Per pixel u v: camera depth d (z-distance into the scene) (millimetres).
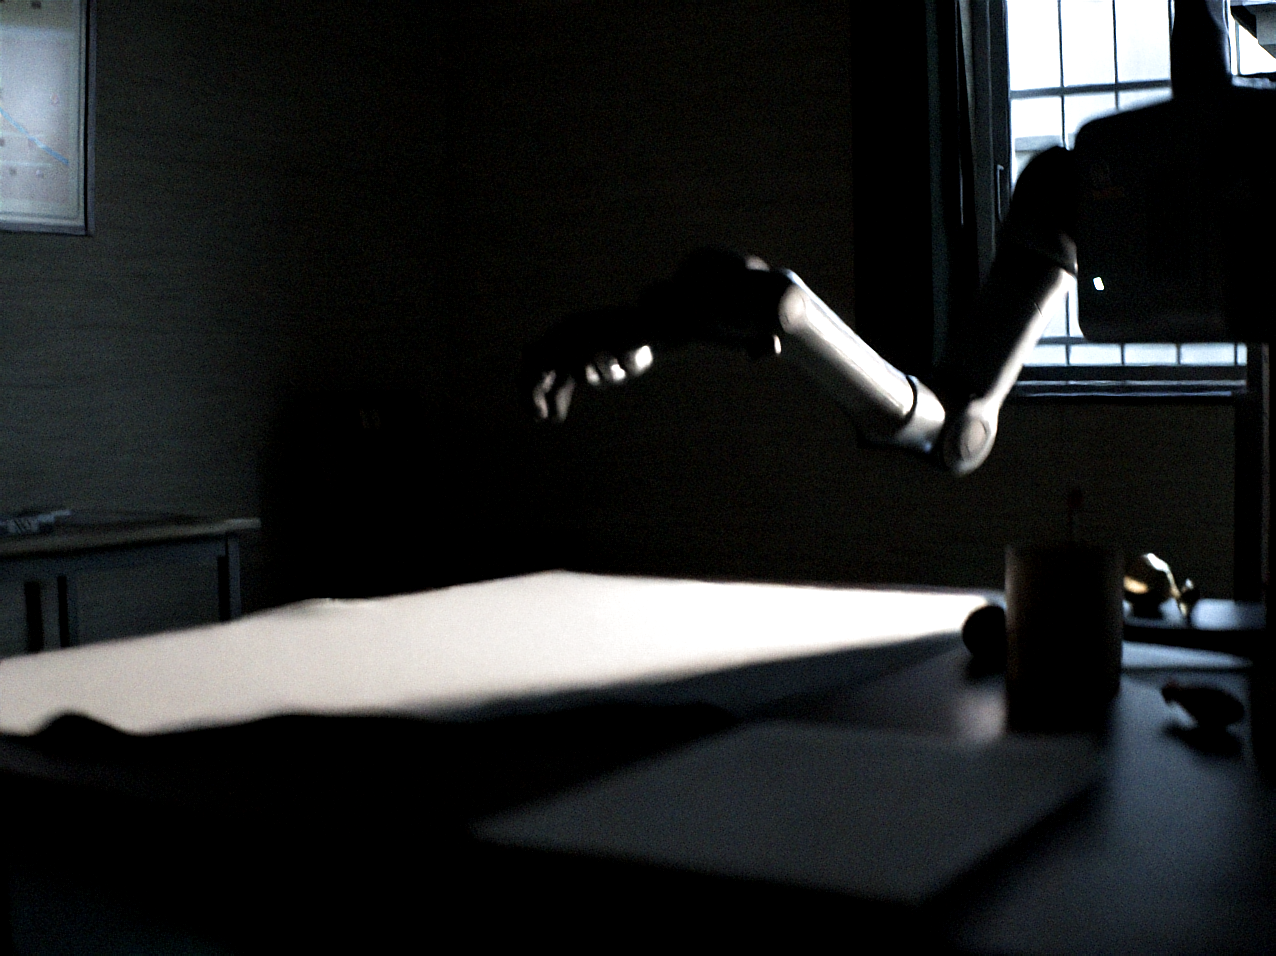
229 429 3840
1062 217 1771
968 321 1837
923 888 669
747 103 3989
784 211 3954
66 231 3401
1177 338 1601
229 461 3842
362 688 1239
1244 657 1279
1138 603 1611
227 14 3784
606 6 4185
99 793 910
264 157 3907
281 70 3942
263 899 1506
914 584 3829
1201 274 1532
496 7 4366
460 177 4456
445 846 806
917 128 3620
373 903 802
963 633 1346
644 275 4168
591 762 991
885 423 1744
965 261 3646
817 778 868
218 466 3813
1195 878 721
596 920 732
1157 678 1230
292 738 1061
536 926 750
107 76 3494
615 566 4258
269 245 3932
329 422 3948
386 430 4110
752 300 1584
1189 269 1550
